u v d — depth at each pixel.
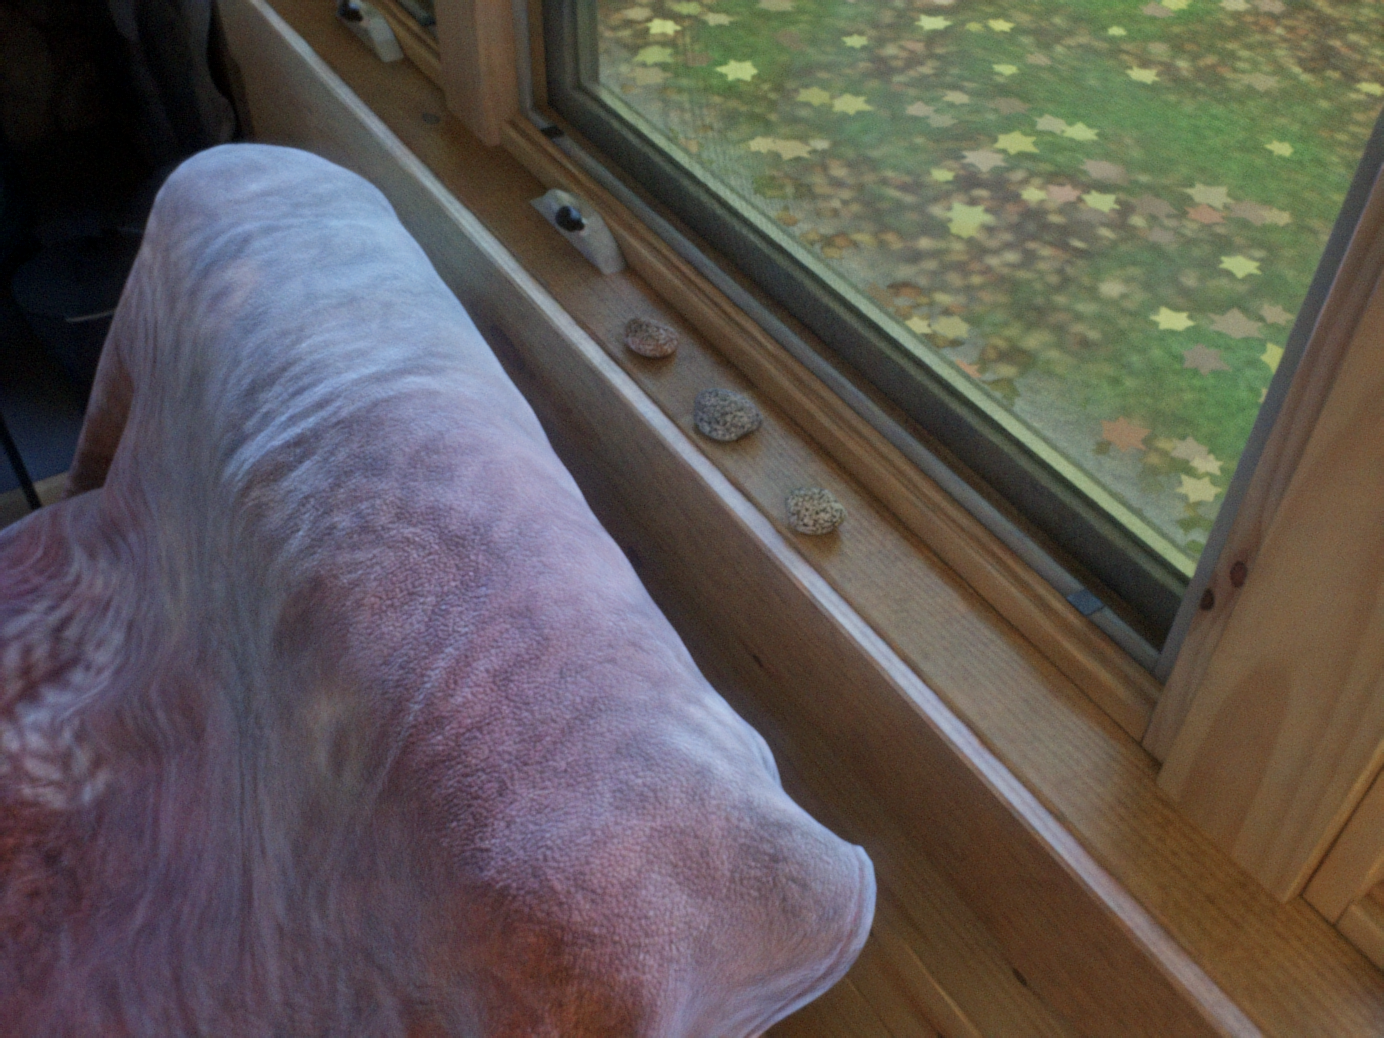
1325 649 0.637
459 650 0.688
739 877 0.635
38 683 1.113
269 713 0.790
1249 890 0.736
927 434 0.953
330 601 0.744
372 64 1.417
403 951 0.666
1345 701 0.639
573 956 0.599
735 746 0.677
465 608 0.705
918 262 0.859
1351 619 0.618
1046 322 0.778
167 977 0.906
